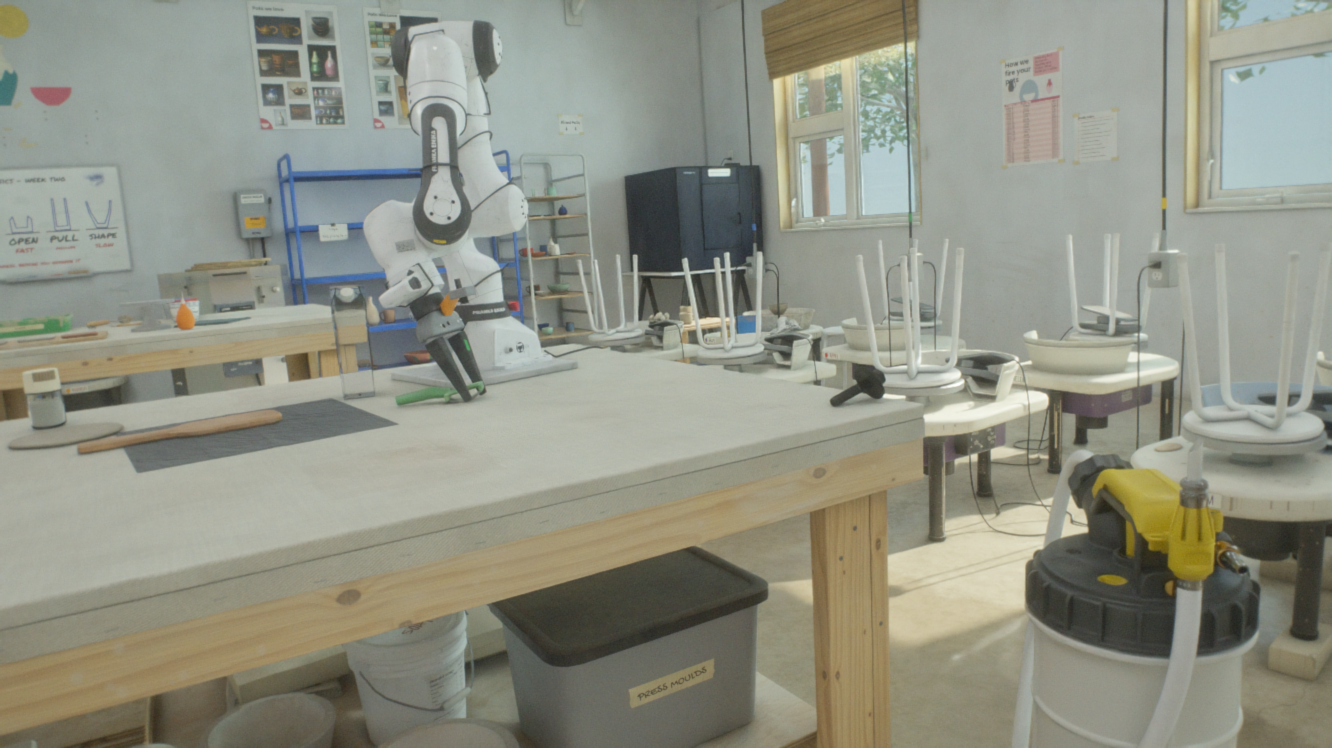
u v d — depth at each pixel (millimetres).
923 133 6005
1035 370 3577
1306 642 1933
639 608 1386
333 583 872
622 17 7645
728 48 7731
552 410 1436
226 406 1686
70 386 5127
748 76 7548
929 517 2907
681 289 8259
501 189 1784
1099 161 4937
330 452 1234
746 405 1375
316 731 1397
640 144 7870
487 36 1668
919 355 3168
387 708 1428
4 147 5421
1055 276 5288
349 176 6496
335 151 6509
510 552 973
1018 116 5345
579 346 2263
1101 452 3805
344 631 883
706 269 7320
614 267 7860
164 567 800
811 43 6748
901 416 1277
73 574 793
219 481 1107
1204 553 924
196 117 5993
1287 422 2059
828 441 1207
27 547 880
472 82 1752
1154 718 966
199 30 5942
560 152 7471
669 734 1378
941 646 2185
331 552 867
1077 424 3693
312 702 1501
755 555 2890
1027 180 5360
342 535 872
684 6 7962
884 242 6465
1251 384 2427
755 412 1319
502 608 1410
